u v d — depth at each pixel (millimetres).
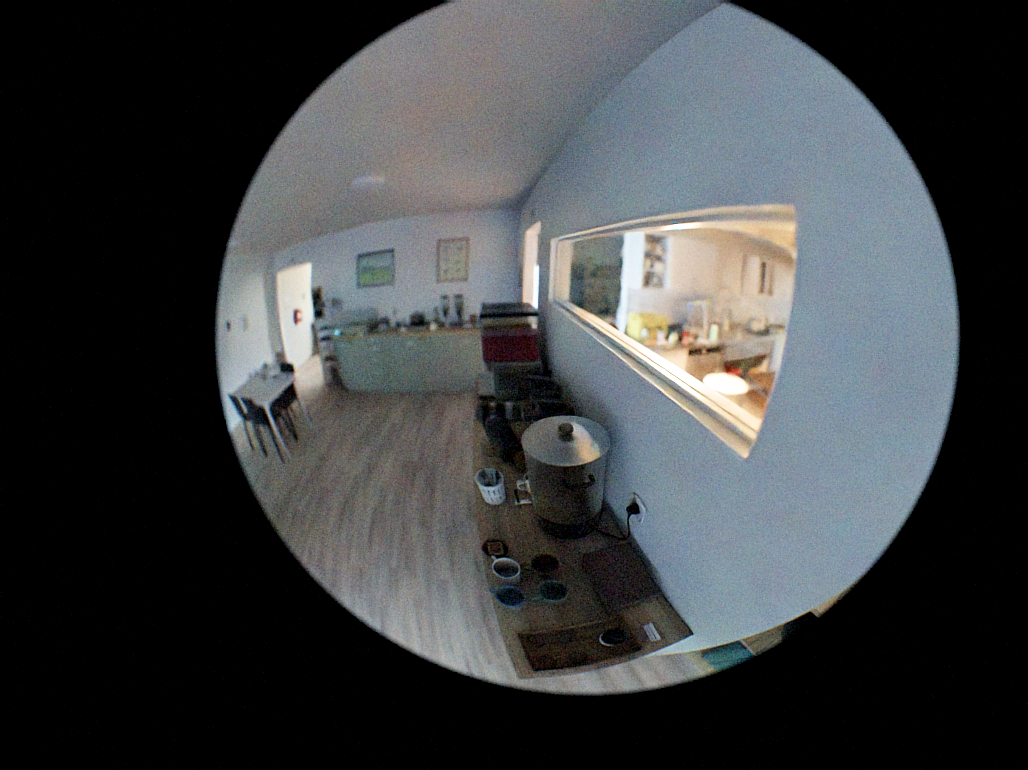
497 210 3396
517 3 149
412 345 3036
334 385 2852
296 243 2062
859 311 174
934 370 63
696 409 506
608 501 895
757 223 353
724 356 3452
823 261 217
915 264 83
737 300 4113
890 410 121
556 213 1455
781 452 278
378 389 3023
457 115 746
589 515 707
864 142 88
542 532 751
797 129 178
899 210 84
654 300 3655
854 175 129
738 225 413
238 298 986
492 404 1601
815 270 232
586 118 921
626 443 757
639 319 3275
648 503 623
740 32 125
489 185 2087
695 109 351
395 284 3174
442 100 582
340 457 1589
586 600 463
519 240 3493
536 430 730
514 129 1009
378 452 1913
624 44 357
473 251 3462
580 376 1146
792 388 276
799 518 208
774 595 164
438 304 3494
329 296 2731
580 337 1122
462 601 752
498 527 742
